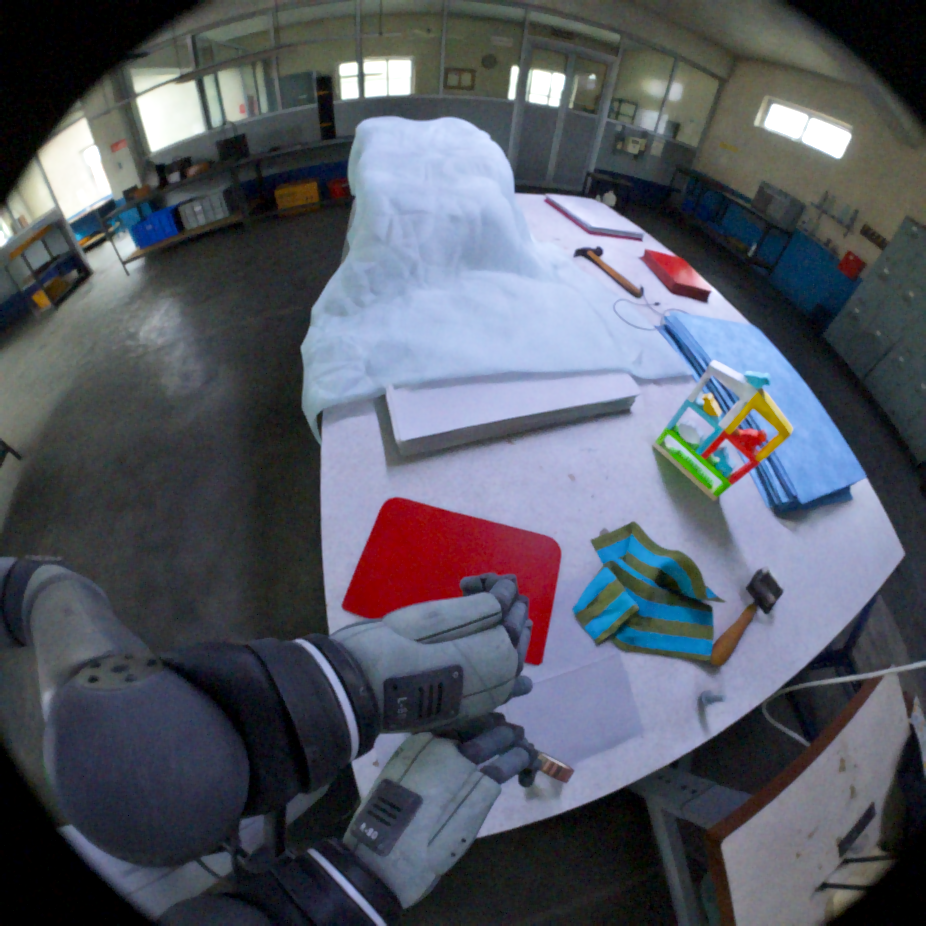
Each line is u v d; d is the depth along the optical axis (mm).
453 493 454
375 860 99
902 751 242
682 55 2138
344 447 475
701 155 3559
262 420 1402
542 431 524
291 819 432
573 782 282
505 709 323
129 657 68
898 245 1442
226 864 217
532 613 378
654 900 554
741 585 418
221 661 83
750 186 3074
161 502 1127
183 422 1354
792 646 369
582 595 391
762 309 2789
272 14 1172
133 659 68
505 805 266
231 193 2546
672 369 630
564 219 1114
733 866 204
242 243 2535
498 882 617
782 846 207
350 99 2416
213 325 1776
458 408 479
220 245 2549
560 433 525
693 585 372
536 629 369
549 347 565
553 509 456
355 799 639
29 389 1371
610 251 975
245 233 2695
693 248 3457
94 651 63
